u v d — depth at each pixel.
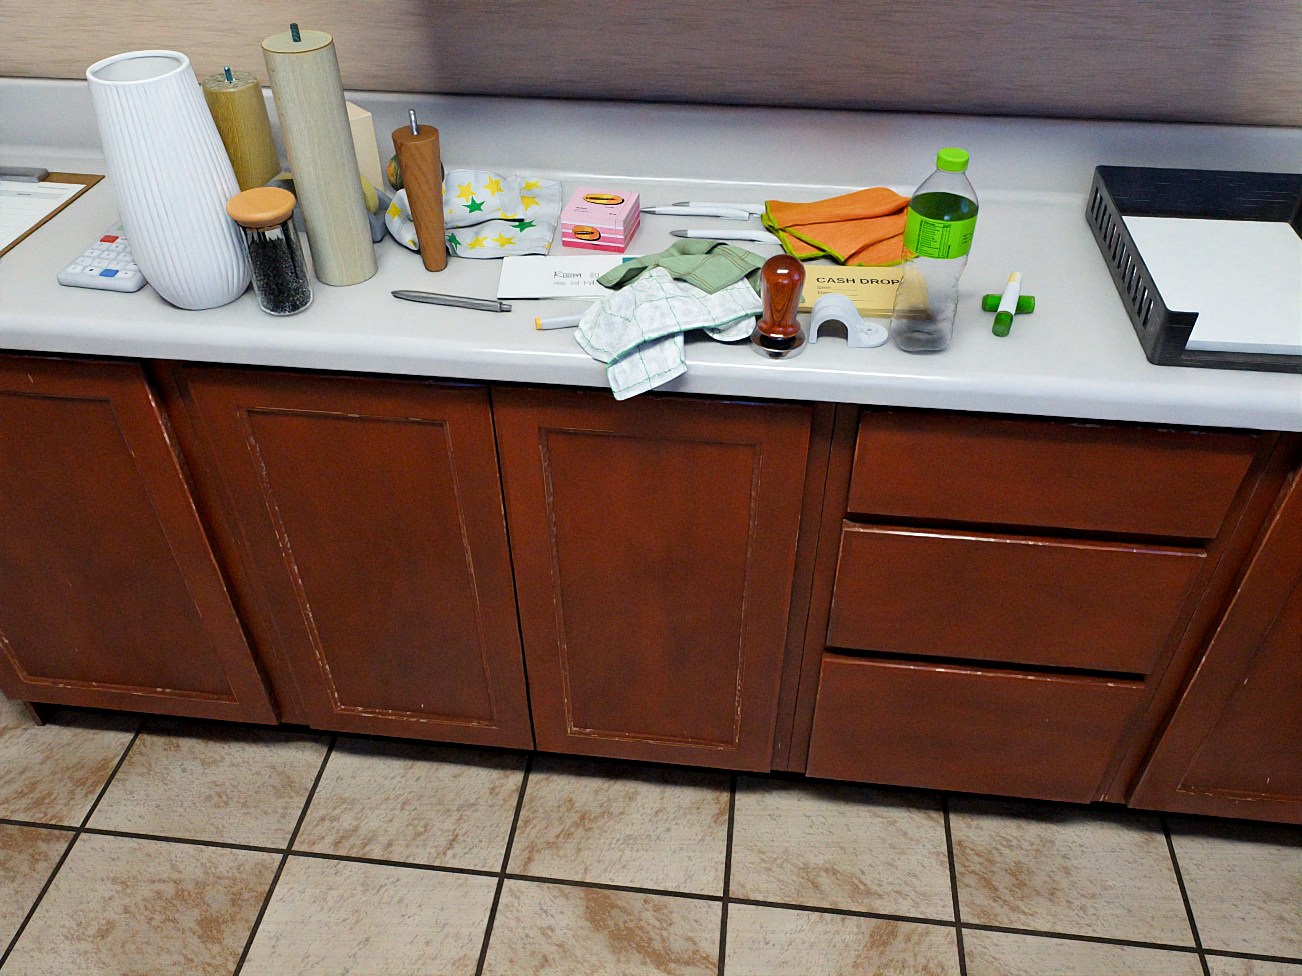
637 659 1.423
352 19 1.329
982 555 1.219
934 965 1.452
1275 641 1.263
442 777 1.687
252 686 1.555
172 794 1.664
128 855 1.584
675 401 1.128
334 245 1.149
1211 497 1.127
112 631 1.520
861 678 1.384
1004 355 1.070
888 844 1.593
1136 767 1.468
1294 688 1.312
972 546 1.211
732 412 1.128
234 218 1.054
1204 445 1.085
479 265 1.219
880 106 1.323
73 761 1.713
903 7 1.245
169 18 1.356
